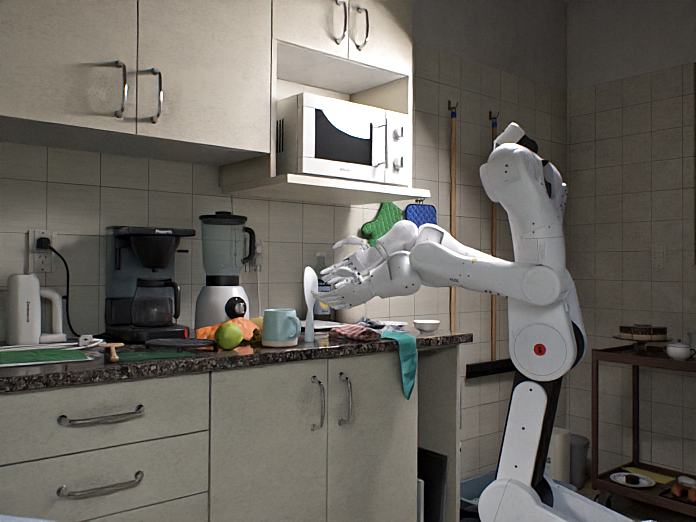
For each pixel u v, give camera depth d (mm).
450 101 2917
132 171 1975
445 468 2095
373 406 1820
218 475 1506
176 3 1712
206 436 1486
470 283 1490
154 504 1408
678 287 3059
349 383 1713
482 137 3066
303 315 2385
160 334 1725
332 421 1725
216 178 2159
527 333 1553
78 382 1271
